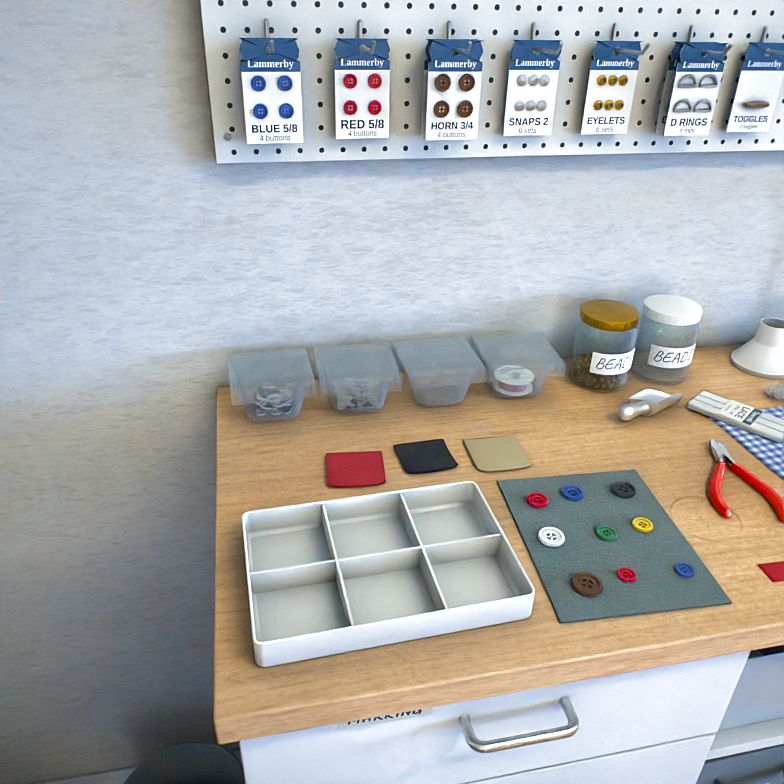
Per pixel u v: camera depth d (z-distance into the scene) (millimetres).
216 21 751
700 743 778
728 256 1068
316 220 910
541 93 844
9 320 892
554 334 1073
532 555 716
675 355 997
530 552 720
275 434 897
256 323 964
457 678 593
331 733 632
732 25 866
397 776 688
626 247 1024
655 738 752
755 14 866
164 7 759
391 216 928
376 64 790
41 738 1282
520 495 798
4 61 753
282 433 899
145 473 1047
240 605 655
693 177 990
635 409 922
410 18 789
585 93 871
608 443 896
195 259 903
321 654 603
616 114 875
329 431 905
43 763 1317
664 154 963
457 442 891
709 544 740
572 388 1014
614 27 836
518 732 693
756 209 1037
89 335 924
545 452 876
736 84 905
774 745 866
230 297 938
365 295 977
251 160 830
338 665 601
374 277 966
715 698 737
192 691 1302
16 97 772
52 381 945
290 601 657
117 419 993
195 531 1119
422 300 999
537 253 999
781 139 958
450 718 658
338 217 914
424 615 610
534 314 1048
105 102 793
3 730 1252
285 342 987
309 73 796
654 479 834
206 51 763
